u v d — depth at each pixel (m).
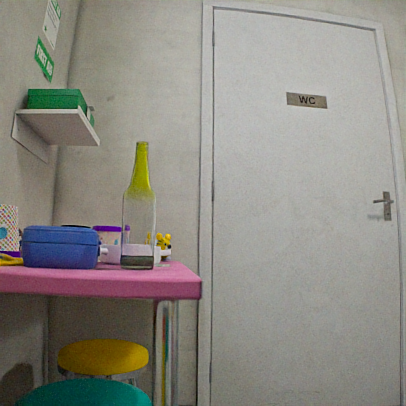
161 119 1.528
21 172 1.081
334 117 1.620
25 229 0.550
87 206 1.434
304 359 1.418
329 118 1.616
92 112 1.503
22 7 0.974
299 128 1.590
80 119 1.063
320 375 1.412
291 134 1.580
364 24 1.726
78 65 1.534
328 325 1.452
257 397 1.372
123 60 1.559
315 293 1.470
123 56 1.562
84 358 0.922
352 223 1.540
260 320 1.429
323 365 1.420
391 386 1.432
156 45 1.588
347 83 1.662
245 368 1.389
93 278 0.439
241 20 1.661
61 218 1.415
